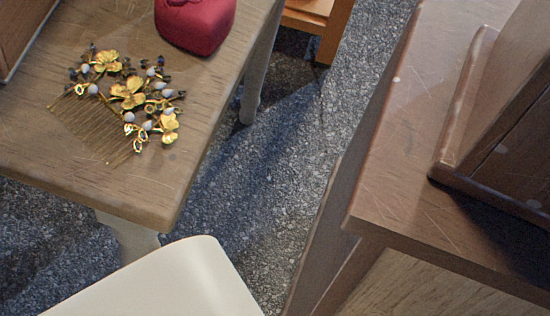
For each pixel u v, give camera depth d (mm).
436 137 472
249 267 1298
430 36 495
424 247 455
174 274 369
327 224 928
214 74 547
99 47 531
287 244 1327
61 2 534
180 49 547
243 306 386
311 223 1349
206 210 1307
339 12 1265
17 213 1221
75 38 528
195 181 1317
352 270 542
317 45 1461
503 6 521
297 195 1358
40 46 520
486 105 414
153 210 507
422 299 572
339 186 982
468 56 481
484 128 394
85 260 1229
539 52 333
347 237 577
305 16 1312
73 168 500
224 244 1298
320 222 1146
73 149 504
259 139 1371
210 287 376
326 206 1146
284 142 1381
